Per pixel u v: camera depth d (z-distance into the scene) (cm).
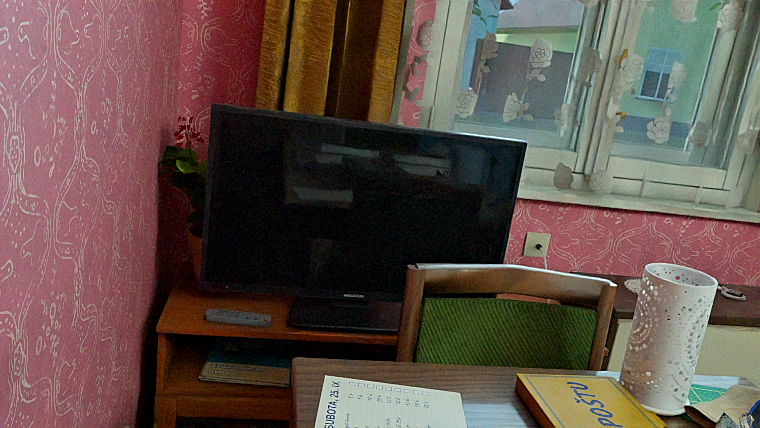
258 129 136.3
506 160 147.5
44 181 71.7
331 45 146.3
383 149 142.0
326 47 146.6
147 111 127.8
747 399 101.1
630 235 200.5
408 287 108.9
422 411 89.0
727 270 210.4
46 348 77.7
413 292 108.9
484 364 114.2
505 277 113.2
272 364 158.9
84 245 90.7
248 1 162.4
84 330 94.8
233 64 166.3
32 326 72.0
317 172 141.1
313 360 99.0
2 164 59.8
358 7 157.6
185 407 144.3
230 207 140.1
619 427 87.2
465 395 95.1
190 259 179.4
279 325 144.9
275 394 149.1
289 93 150.3
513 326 114.1
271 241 143.9
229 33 163.9
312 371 95.6
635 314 99.5
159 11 130.3
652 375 96.3
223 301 153.3
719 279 210.9
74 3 76.2
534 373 105.2
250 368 155.6
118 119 104.0
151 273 150.8
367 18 157.7
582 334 115.5
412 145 142.8
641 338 97.2
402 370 99.9
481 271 111.7
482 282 112.4
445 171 145.9
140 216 130.7
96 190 94.4
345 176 142.4
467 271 111.0
